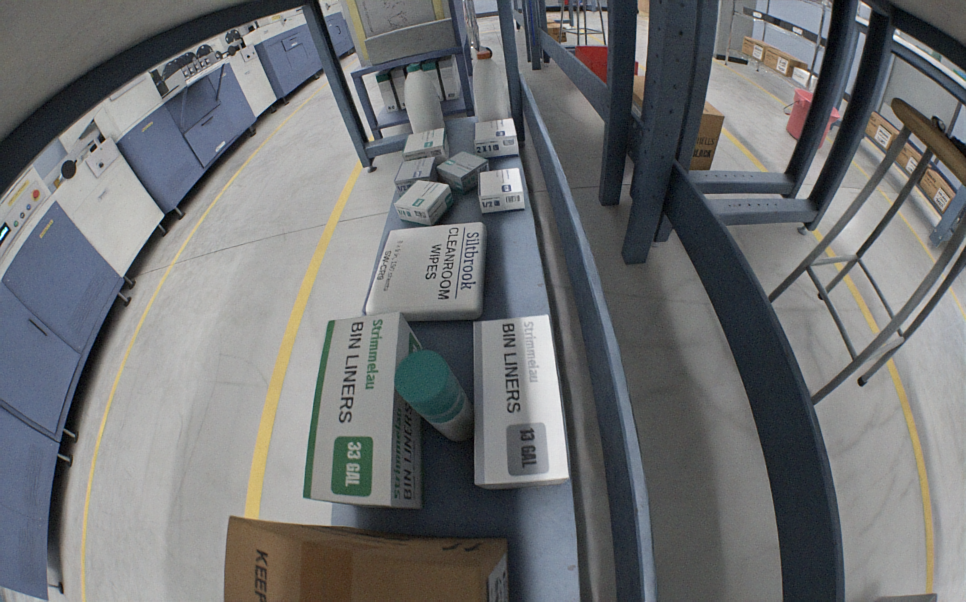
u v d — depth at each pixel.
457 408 0.382
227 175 1.829
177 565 0.397
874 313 0.543
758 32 2.703
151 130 1.208
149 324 0.997
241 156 2.017
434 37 1.031
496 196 0.755
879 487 0.278
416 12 0.982
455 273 0.635
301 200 1.305
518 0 4.411
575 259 0.531
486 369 0.433
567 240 0.589
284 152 1.775
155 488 0.539
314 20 0.784
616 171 0.876
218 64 1.452
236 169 1.849
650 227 0.718
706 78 0.453
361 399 0.407
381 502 0.319
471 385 0.536
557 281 0.825
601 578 0.403
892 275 0.586
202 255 1.229
